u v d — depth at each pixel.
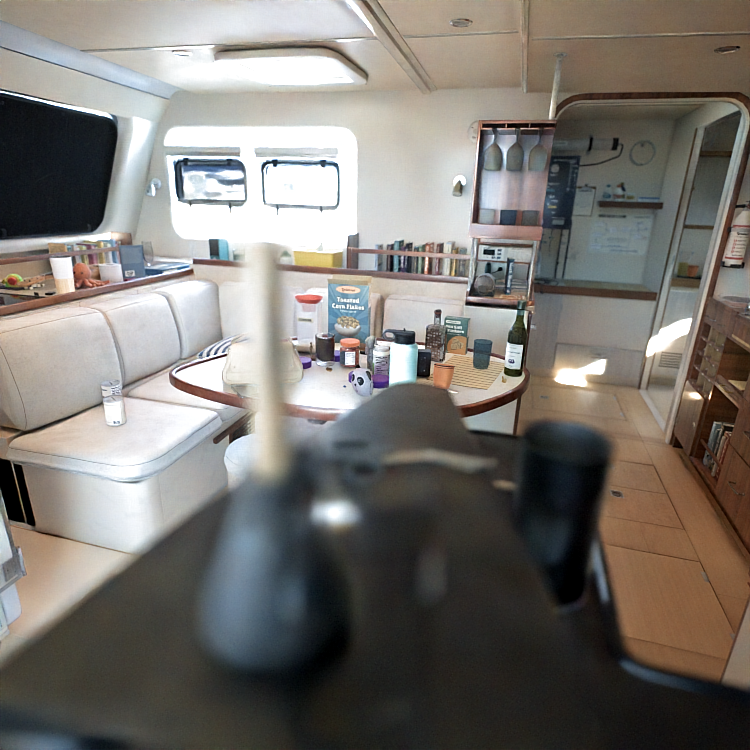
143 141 3.242
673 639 1.691
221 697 0.300
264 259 0.268
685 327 3.824
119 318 2.458
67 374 2.105
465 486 0.526
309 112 3.010
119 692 0.301
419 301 2.854
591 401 3.682
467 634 0.348
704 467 2.584
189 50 2.270
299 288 3.078
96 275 2.885
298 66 2.643
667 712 0.479
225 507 0.479
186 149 3.222
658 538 2.197
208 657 0.325
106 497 1.942
